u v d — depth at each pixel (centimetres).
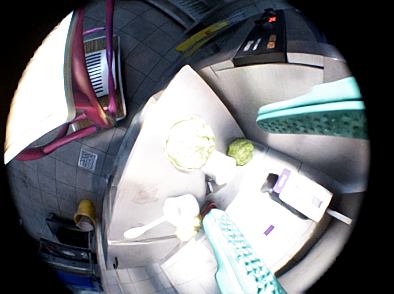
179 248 57.0
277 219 30.3
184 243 56.5
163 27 58.2
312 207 16.0
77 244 59.4
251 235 35.0
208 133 20.9
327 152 13.0
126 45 53.9
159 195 32.4
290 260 14.7
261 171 45.0
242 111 32.4
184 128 19.7
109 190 56.5
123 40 49.1
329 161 13.7
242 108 30.7
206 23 68.3
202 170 36.6
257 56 10.7
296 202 21.7
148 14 40.4
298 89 10.1
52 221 40.1
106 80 46.9
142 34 54.2
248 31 13.8
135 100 85.8
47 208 43.9
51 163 48.8
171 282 45.3
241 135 46.1
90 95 12.1
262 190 41.3
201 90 25.9
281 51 6.8
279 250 21.7
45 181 43.9
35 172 32.3
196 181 39.9
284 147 33.1
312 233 14.2
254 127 37.4
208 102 28.7
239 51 13.8
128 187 25.1
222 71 19.7
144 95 88.4
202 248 48.6
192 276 40.4
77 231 66.5
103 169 90.8
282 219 28.5
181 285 39.3
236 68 16.4
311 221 17.5
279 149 38.1
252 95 21.7
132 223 30.5
